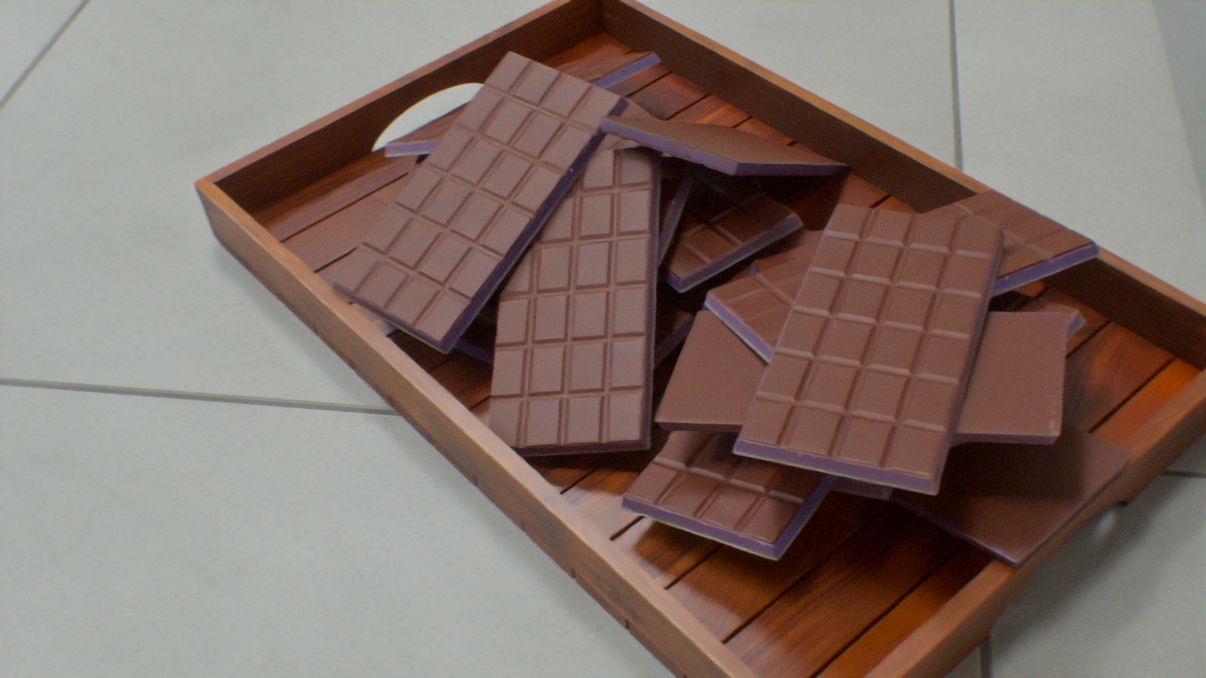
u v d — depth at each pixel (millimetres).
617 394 566
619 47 813
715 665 471
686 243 622
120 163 780
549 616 535
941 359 498
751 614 518
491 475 559
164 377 649
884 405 483
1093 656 505
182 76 843
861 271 541
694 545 544
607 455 581
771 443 475
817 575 529
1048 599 524
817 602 520
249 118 804
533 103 635
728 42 825
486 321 626
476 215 613
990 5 834
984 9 831
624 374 568
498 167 622
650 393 568
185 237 726
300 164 726
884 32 820
